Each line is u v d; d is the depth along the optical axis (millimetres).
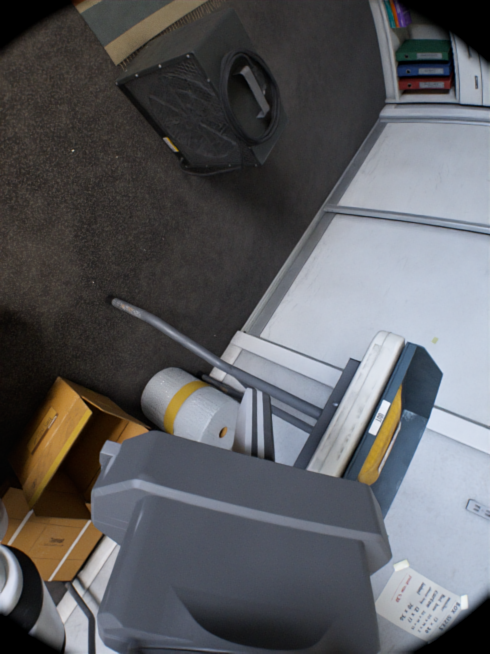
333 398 491
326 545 102
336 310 1346
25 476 716
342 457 408
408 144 1663
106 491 105
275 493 112
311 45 1194
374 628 81
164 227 958
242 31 586
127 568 81
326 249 1548
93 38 630
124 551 87
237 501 105
